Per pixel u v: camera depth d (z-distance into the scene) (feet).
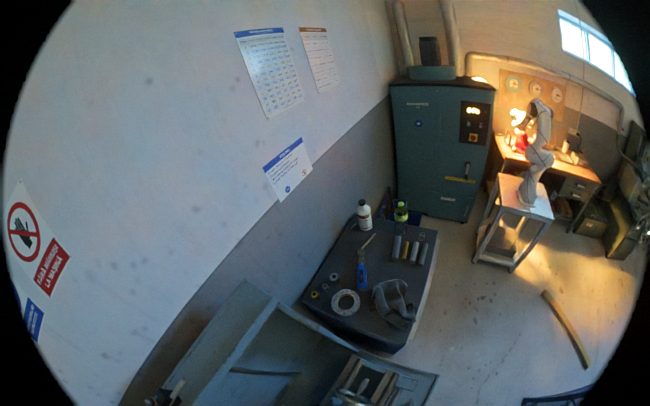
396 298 2.230
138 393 0.532
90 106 0.444
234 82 1.335
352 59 2.881
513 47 2.745
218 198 1.466
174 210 1.146
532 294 3.088
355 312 2.285
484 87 2.924
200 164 1.276
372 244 3.092
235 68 1.295
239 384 1.143
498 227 4.489
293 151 2.145
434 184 5.523
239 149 1.556
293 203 2.307
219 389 0.945
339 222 3.438
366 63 3.380
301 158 2.284
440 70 3.628
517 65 3.074
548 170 3.248
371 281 2.597
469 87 3.150
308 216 2.612
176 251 1.179
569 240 3.279
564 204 3.655
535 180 2.623
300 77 1.974
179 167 1.133
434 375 1.585
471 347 3.011
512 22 2.119
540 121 2.083
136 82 0.679
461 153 4.385
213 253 1.479
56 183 0.322
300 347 1.985
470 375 2.452
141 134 0.833
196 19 0.815
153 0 0.427
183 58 0.898
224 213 1.537
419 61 5.080
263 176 1.849
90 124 0.486
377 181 4.932
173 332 1.096
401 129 4.922
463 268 4.768
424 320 4.079
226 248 1.593
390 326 2.023
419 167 5.432
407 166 5.643
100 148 0.595
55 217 0.322
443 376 2.747
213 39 1.022
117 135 0.683
